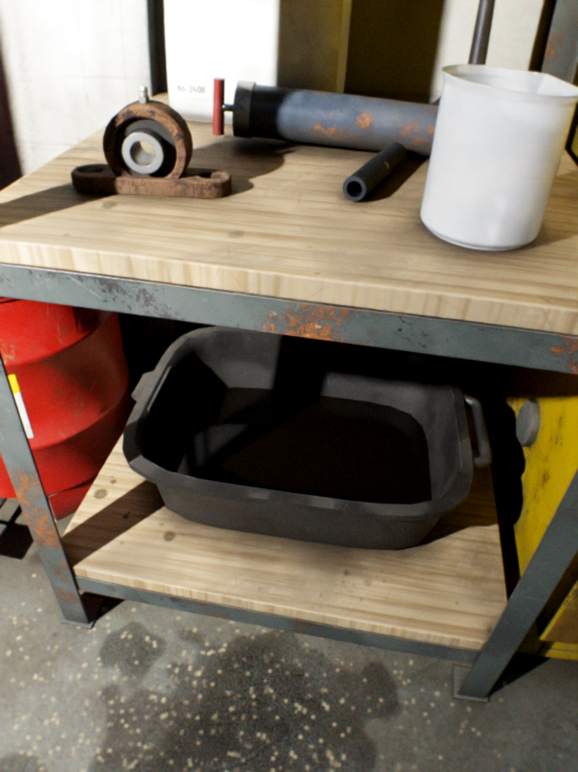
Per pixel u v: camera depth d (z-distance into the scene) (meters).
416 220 0.438
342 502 0.577
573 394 0.592
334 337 0.382
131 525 0.666
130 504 0.689
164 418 0.713
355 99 0.533
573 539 0.455
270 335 0.810
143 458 0.612
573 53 0.620
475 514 0.701
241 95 0.531
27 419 0.695
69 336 0.673
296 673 0.659
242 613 0.615
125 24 0.706
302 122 0.536
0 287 0.405
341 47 0.574
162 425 0.707
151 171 0.438
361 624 0.589
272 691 0.641
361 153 0.563
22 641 0.668
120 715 0.610
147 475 0.595
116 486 0.710
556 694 0.644
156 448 0.687
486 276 0.371
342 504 0.575
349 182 0.456
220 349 0.819
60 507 0.800
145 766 0.569
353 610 0.595
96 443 0.785
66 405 0.715
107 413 0.777
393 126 0.531
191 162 0.520
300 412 0.816
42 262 0.387
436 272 0.372
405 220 0.437
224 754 0.585
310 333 0.384
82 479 0.795
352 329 0.376
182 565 0.628
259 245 0.392
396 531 0.613
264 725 0.611
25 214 0.416
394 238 0.411
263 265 0.369
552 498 0.608
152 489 0.709
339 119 0.532
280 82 0.588
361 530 0.615
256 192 0.469
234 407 0.819
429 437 0.775
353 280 0.359
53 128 0.807
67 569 0.618
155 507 0.687
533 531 0.651
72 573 0.625
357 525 0.609
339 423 0.802
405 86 0.700
